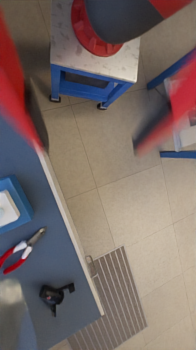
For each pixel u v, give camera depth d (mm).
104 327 1380
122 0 232
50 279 514
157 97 1187
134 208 1282
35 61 905
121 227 1272
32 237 463
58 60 534
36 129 53
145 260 1409
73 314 563
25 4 849
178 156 1090
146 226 1351
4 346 501
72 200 1107
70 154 1051
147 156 1242
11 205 364
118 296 1373
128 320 1457
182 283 1616
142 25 258
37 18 876
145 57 1108
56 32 519
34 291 503
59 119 995
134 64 619
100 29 282
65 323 559
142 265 1407
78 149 1063
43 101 951
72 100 1001
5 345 502
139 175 1247
